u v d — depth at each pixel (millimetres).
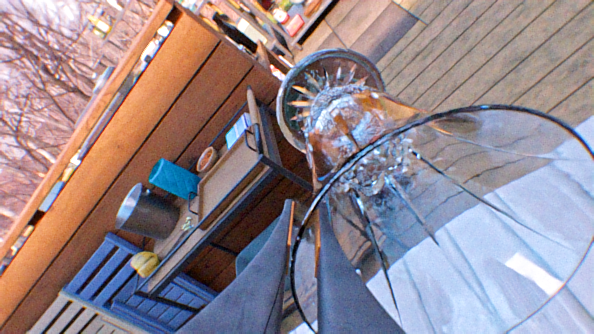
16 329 2066
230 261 2023
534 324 539
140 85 1367
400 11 2516
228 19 3480
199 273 2040
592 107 1328
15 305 1953
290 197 1815
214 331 118
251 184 1183
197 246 1280
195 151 1573
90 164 1529
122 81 1329
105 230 1751
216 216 1251
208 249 1939
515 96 1572
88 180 1573
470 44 1899
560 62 1494
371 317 128
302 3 3557
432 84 1970
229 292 135
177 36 1286
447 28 2084
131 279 1901
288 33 3550
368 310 131
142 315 2004
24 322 2043
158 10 1211
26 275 1840
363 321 126
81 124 1439
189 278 1895
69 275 1888
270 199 1802
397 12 2538
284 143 1622
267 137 1261
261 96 1472
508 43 1730
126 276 1848
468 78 1810
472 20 1967
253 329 120
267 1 3594
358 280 146
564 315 518
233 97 1455
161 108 1433
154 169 1478
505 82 1640
